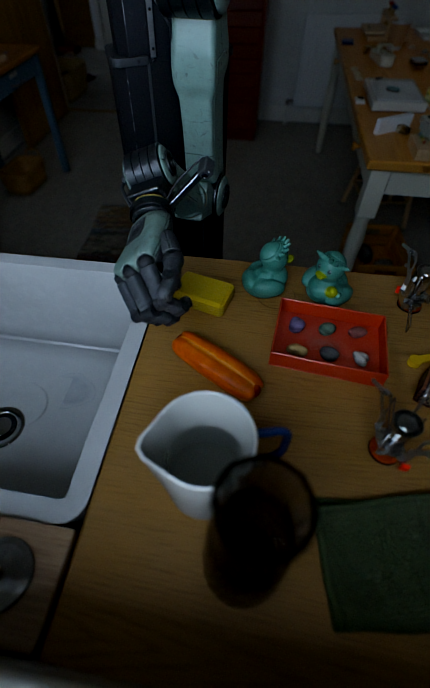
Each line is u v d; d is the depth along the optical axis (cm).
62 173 279.3
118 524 41.8
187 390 52.8
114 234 228.1
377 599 36.2
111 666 34.2
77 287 73.3
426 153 122.6
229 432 42.6
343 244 208.3
